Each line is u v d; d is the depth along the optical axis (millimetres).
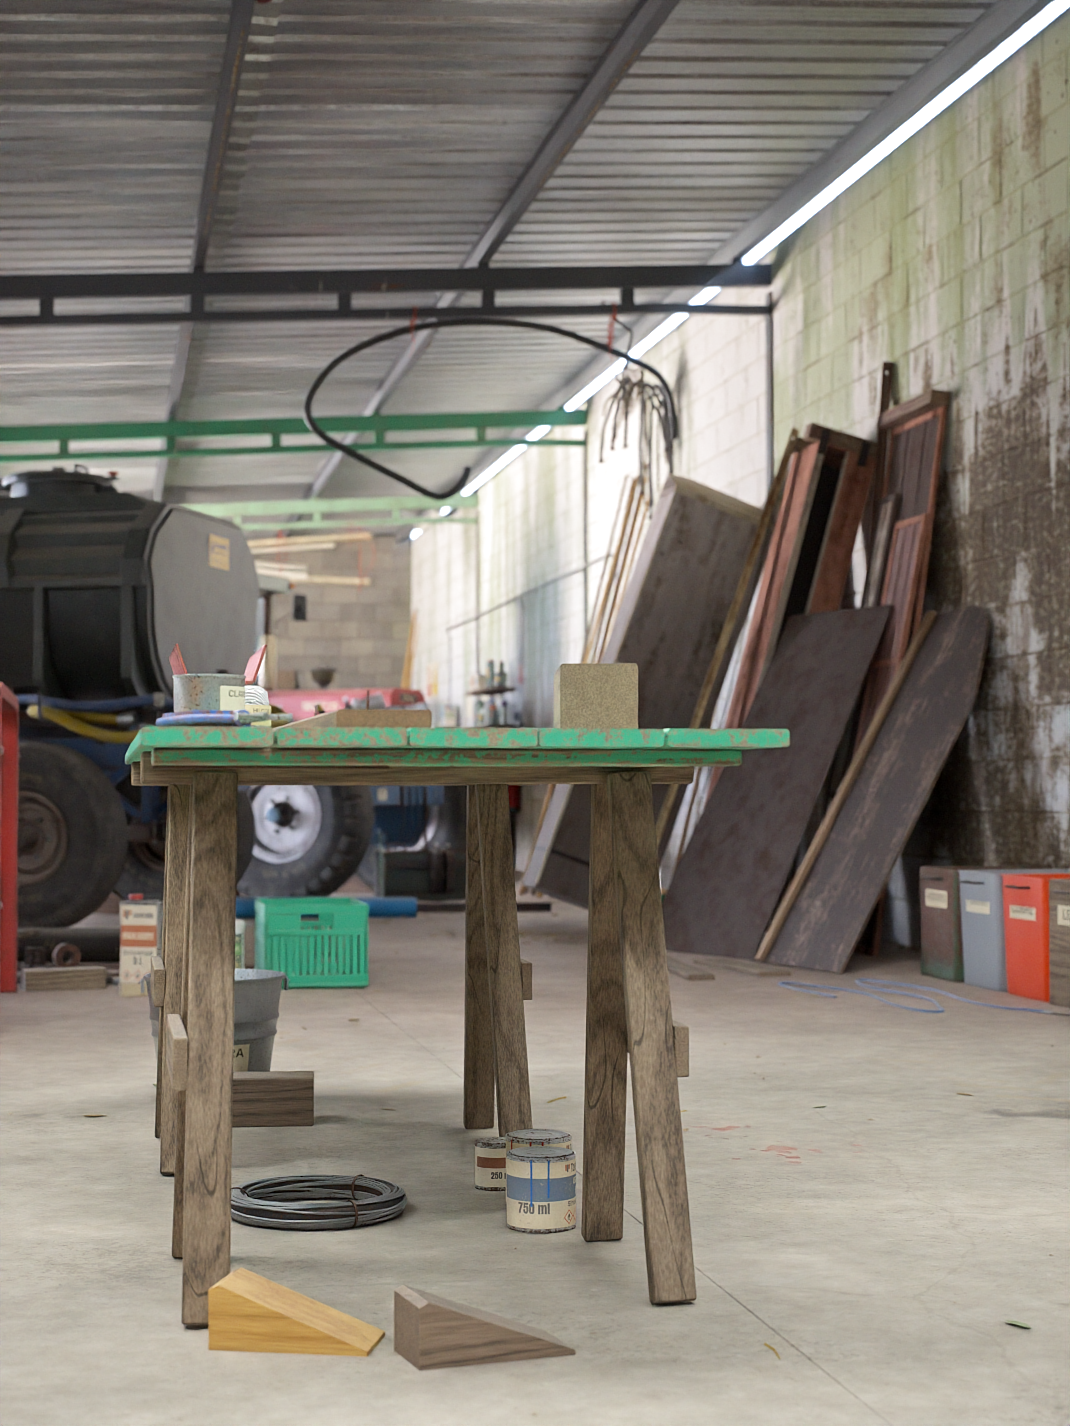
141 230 10454
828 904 8268
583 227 10931
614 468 14781
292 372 14381
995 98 8442
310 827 12463
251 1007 4600
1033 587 8081
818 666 9219
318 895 12410
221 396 15114
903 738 8486
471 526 20561
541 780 3022
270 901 7834
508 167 9751
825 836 8573
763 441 11425
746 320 11740
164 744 2520
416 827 13356
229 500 20739
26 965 8118
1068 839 7777
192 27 7680
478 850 4216
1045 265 7992
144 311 12247
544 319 13150
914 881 9259
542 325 11133
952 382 8868
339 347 13698
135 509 10676
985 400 8533
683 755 2785
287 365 14126
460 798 13778
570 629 16151
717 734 2647
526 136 9320
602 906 3147
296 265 11389
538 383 15424
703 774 12540
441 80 8455
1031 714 8094
